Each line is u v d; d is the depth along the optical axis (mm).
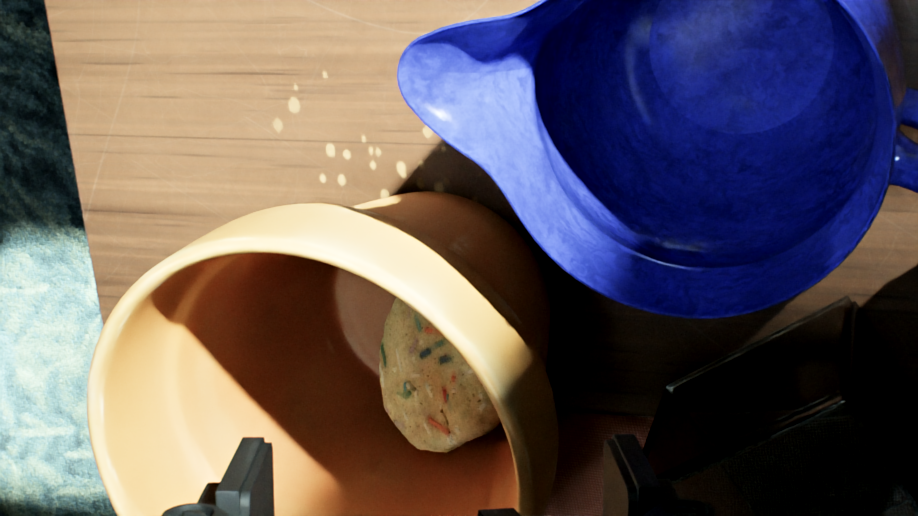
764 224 363
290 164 462
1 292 1512
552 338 453
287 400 439
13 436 1593
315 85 447
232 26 449
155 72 467
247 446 283
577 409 460
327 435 443
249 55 451
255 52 450
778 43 387
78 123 486
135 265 502
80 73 478
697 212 376
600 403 456
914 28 375
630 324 441
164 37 460
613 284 311
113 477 373
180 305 379
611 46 389
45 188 1434
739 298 304
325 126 452
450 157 440
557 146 353
